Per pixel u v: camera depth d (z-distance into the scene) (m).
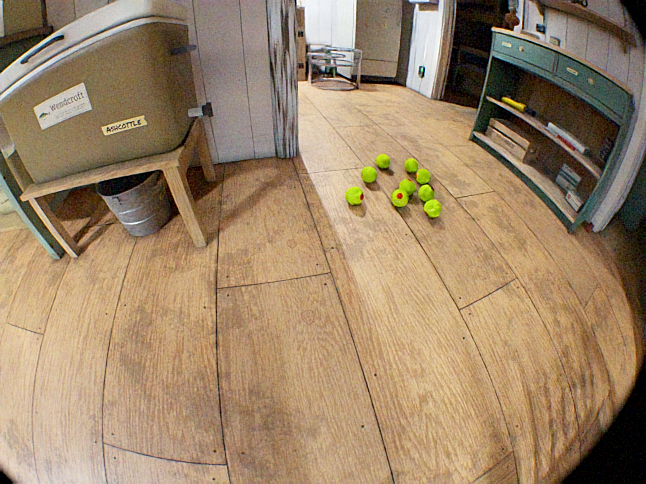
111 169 0.497
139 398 0.358
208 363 0.452
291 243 0.732
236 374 0.436
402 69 2.510
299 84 2.396
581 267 0.471
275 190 0.940
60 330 0.443
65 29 0.257
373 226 0.773
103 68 0.353
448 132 1.428
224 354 0.472
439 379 0.379
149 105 0.440
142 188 0.656
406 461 0.242
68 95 0.359
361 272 0.639
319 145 1.229
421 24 1.875
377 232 0.752
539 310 0.426
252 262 0.680
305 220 0.807
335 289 0.603
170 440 0.292
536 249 0.608
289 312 0.558
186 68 0.596
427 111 1.774
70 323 0.471
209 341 0.496
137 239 0.751
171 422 0.328
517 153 1.016
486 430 0.233
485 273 0.581
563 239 0.611
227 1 0.654
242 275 0.646
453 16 1.501
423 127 1.467
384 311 0.541
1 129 0.623
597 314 0.280
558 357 0.278
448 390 0.352
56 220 0.579
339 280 0.624
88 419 0.269
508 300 0.490
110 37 0.312
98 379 0.367
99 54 0.329
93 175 0.483
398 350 0.457
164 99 0.455
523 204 0.817
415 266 0.638
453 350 0.427
